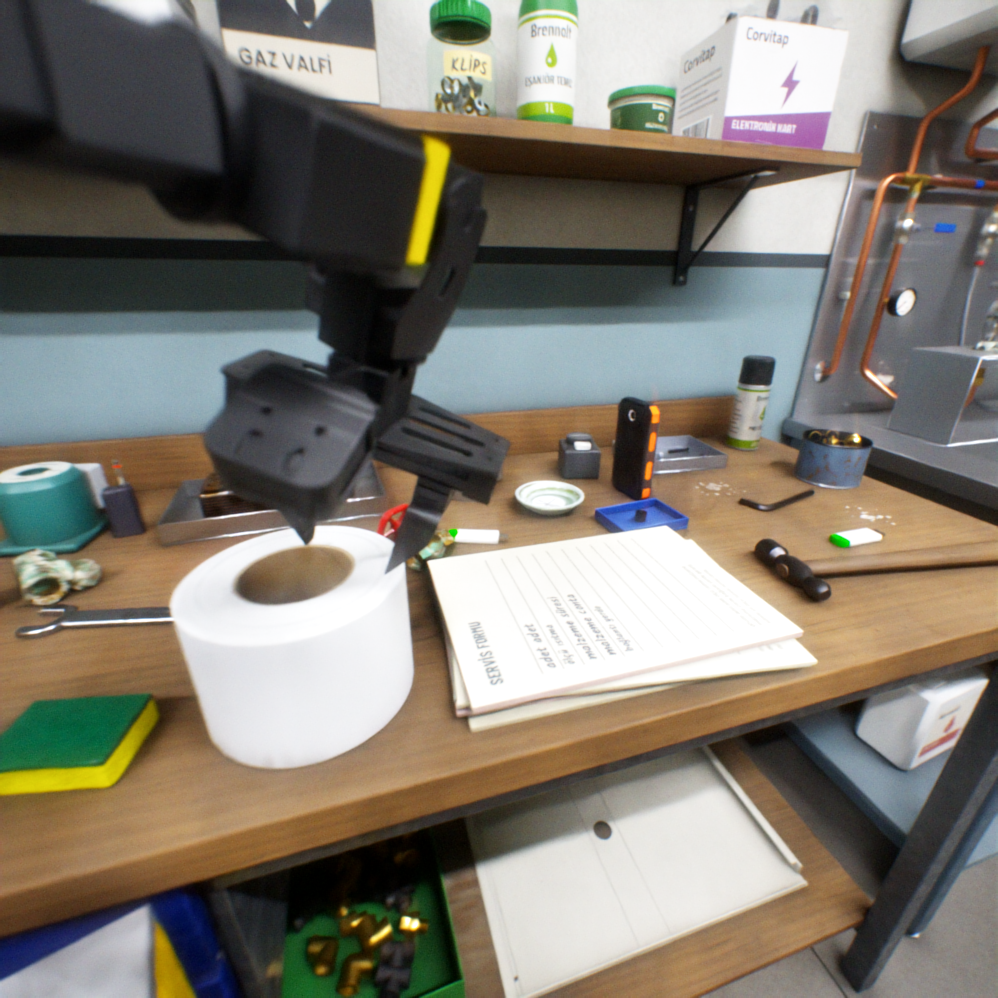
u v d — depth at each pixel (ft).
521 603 1.545
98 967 0.858
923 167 3.130
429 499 0.900
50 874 0.906
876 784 3.474
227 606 1.061
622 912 2.881
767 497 2.478
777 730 4.696
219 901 1.196
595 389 3.091
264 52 1.658
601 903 2.921
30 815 1.004
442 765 1.113
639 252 2.837
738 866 3.110
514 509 2.332
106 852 0.941
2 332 2.151
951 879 2.980
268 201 0.439
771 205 2.961
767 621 1.472
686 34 2.479
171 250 2.212
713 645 1.375
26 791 1.042
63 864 0.921
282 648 0.973
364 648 1.079
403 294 0.727
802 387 3.530
